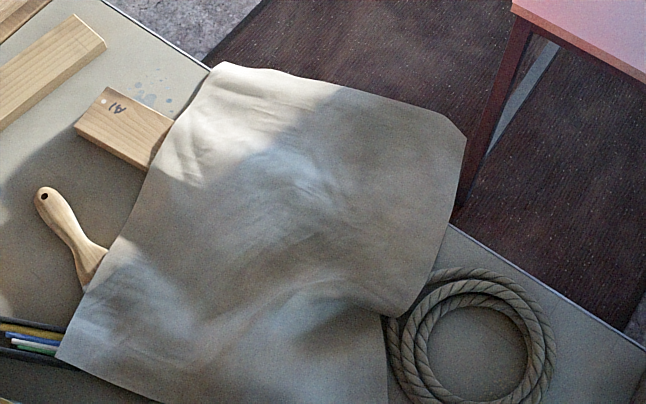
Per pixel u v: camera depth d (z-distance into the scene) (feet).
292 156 2.773
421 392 2.271
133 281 2.476
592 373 2.368
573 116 6.455
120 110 2.826
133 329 2.386
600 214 5.962
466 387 2.351
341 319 2.459
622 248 5.804
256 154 2.743
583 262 5.745
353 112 2.890
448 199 2.719
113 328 2.384
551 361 2.316
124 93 2.941
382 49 6.824
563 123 6.418
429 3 7.114
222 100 2.916
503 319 2.470
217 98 2.921
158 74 2.990
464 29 6.952
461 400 2.258
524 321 2.399
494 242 5.839
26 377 2.351
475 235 5.871
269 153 2.768
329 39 6.881
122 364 2.330
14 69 2.926
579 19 3.684
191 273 2.544
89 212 2.670
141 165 2.715
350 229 2.635
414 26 6.966
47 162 2.776
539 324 2.393
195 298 2.491
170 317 2.418
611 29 3.597
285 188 2.649
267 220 2.584
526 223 5.924
